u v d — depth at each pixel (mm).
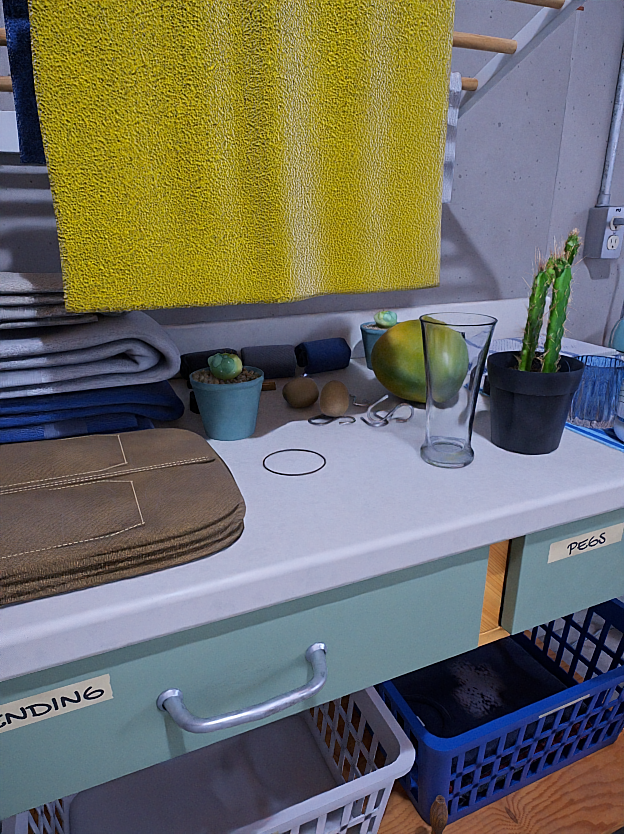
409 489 560
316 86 501
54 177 443
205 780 993
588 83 1109
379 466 612
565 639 1188
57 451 546
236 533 474
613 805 951
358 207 545
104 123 442
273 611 463
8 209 792
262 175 492
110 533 425
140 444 592
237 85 475
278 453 647
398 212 567
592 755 1039
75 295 477
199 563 442
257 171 492
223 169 486
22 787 421
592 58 1094
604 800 959
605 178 1182
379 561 477
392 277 586
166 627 413
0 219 792
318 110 508
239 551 458
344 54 496
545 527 552
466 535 509
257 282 521
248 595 433
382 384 823
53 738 418
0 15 723
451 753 789
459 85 786
